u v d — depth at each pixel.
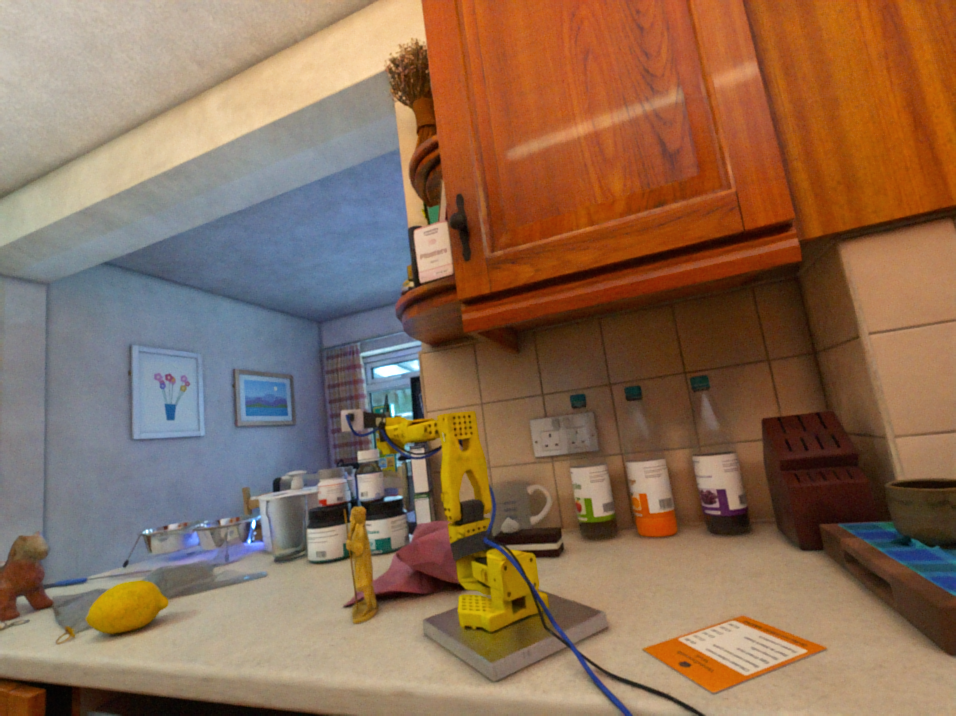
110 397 2.631
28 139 1.697
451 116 0.821
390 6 1.321
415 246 0.837
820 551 0.667
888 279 0.668
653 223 0.678
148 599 0.703
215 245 2.680
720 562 0.675
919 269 0.656
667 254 0.686
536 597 0.476
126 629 0.688
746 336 0.908
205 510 3.054
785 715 0.336
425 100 1.053
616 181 0.705
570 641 0.444
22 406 2.224
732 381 0.910
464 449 0.627
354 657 0.515
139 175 1.672
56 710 0.992
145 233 2.021
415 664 0.481
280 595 0.790
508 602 0.512
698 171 0.663
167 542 1.209
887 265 0.670
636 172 0.695
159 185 1.700
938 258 0.650
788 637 0.437
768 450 0.767
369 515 1.022
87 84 1.497
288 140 1.548
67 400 2.434
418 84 1.098
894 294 0.664
